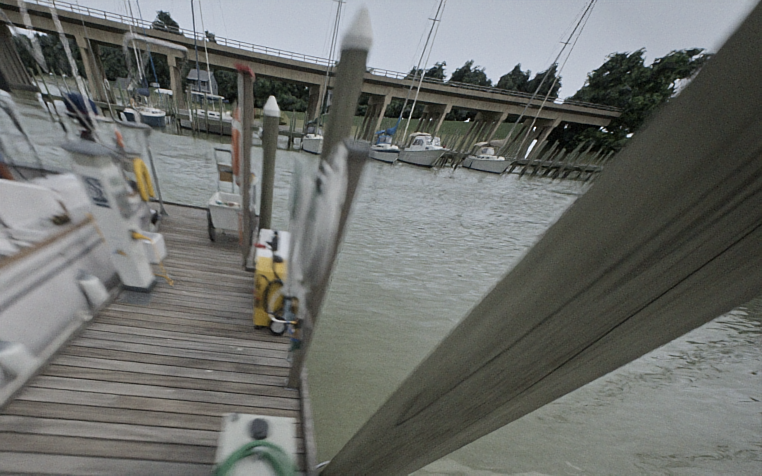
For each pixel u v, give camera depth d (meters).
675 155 0.299
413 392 0.696
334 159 0.956
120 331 2.326
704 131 0.281
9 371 1.918
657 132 0.317
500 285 0.493
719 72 0.274
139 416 1.705
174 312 2.647
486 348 0.504
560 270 0.395
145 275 2.788
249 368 2.162
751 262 0.294
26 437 1.524
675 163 0.299
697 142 0.285
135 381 1.921
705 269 0.310
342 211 1.023
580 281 0.378
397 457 0.835
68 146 1.917
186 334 2.405
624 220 0.336
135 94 3.752
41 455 1.459
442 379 0.603
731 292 0.318
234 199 4.226
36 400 1.713
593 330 0.392
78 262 2.520
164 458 1.514
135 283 2.778
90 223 2.698
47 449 1.485
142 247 2.680
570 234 0.387
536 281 0.423
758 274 0.300
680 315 0.347
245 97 2.416
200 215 5.246
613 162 0.361
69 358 2.016
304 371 2.117
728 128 0.268
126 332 2.326
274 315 2.291
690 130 0.290
